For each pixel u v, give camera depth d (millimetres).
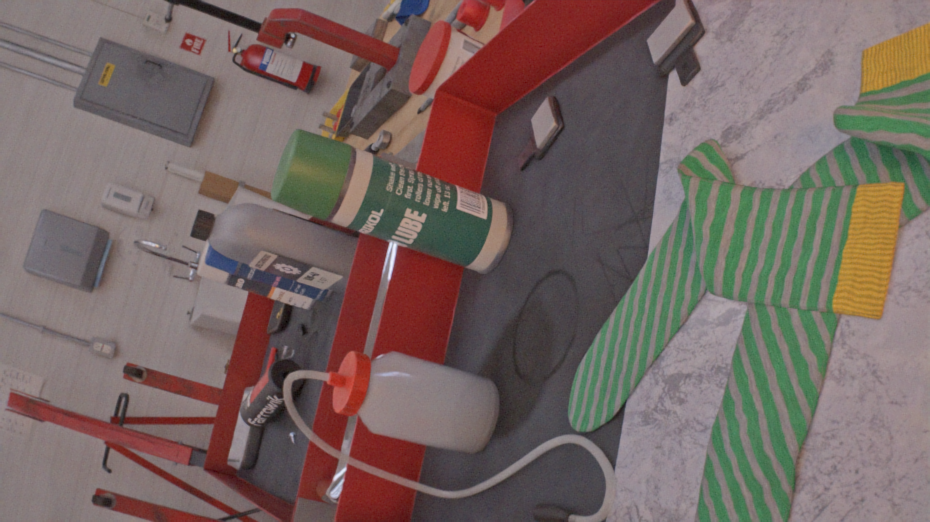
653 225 474
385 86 1529
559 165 619
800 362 329
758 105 414
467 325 684
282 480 1115
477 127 776
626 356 454
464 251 652
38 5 3411
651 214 481
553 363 532
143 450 2797
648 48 546
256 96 3861
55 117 3377
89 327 3289
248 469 1369
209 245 1120
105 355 3253
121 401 3209
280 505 1016
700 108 465
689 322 414
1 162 3221
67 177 3360
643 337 444
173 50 3703
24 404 2839
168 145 3612
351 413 554
